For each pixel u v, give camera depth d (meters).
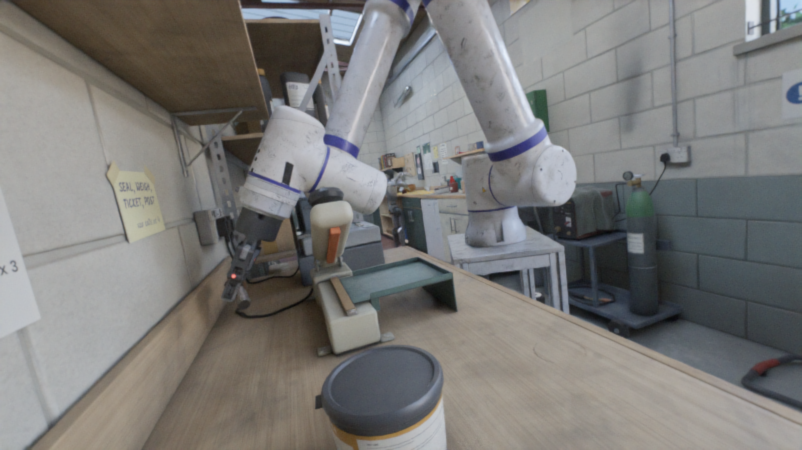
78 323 0.345
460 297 0.662
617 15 2.170
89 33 0.412
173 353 0.486
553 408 0.334
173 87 0.631
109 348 0.389
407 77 5.593
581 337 0.455
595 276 2.135
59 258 0.340
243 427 0.374
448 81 4.351
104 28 0.406
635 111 2.177
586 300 2.376
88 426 0.290
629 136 2.243
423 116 5.277
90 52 0.458
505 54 0.786
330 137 0.780
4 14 0.326
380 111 7.306
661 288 2.229
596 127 2.463
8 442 0.247
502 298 0.626
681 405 0.314
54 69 0.387
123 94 0.562
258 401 0.419
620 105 2.263
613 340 0.437
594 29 2.335
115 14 0.382
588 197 2.215
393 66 6.105
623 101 2.238
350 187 0.648
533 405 0.342
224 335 0.647
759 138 1.638
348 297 0.562
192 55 0.512
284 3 3.684
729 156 1.761
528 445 0.295
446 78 4.385
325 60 1.140
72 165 0.386
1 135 0.294
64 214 0.357
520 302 0.597
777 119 1.567
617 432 0.295
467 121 4.099
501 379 0.391
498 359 0.432
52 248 0.331
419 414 0.247
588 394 0.346
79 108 0.422
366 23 0.825
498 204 1.014
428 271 0.647
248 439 0.354
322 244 0.582
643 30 2.040
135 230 0.501
